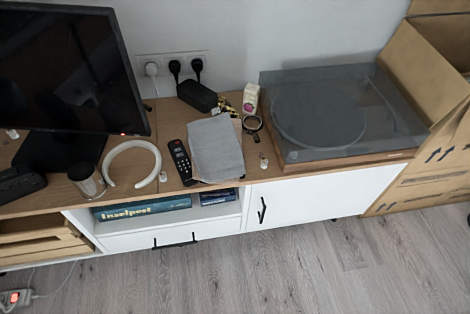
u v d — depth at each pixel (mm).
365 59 1040
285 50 947
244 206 913
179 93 928
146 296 1084
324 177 853
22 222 1059
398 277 1159
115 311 1050
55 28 512
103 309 1053
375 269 1175
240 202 965
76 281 1105
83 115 691
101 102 654
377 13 899
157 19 791
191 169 780
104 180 764
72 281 1104
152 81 950
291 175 801
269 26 868
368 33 952
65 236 878
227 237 1230
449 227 1297
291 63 994
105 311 1049
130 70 585
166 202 899
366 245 1233
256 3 805
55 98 650
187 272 1140
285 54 960
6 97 654
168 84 972
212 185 771
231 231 1063
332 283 1136
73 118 701
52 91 633
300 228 1267
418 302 1107
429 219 1316
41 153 796
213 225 989
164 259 1166
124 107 664
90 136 837
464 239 1266
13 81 615
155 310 1057
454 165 1021
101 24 502
